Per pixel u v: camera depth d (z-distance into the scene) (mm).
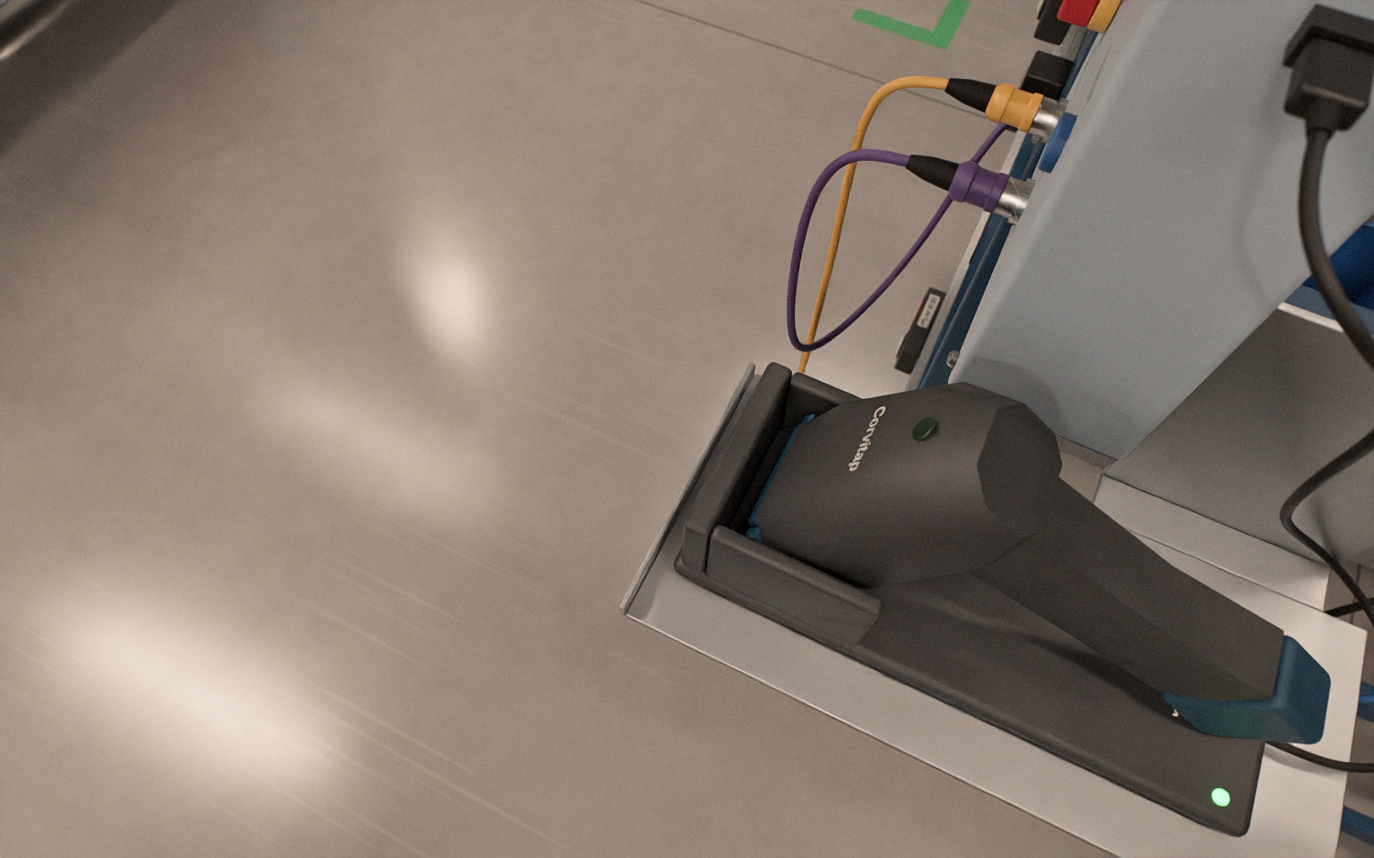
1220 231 283
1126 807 373
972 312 716
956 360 410
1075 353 357
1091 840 367
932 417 310
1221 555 425
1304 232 197
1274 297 294
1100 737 373
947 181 423
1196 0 232
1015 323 359
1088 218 302
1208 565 423
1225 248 287
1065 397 381
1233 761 369
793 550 361
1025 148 1138
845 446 342
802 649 403
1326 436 358
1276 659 329
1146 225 294
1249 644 328
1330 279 194
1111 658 356
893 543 321
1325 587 418
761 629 407
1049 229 313
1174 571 331
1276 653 330
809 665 400
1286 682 327
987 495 292
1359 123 238
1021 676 384
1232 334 314
